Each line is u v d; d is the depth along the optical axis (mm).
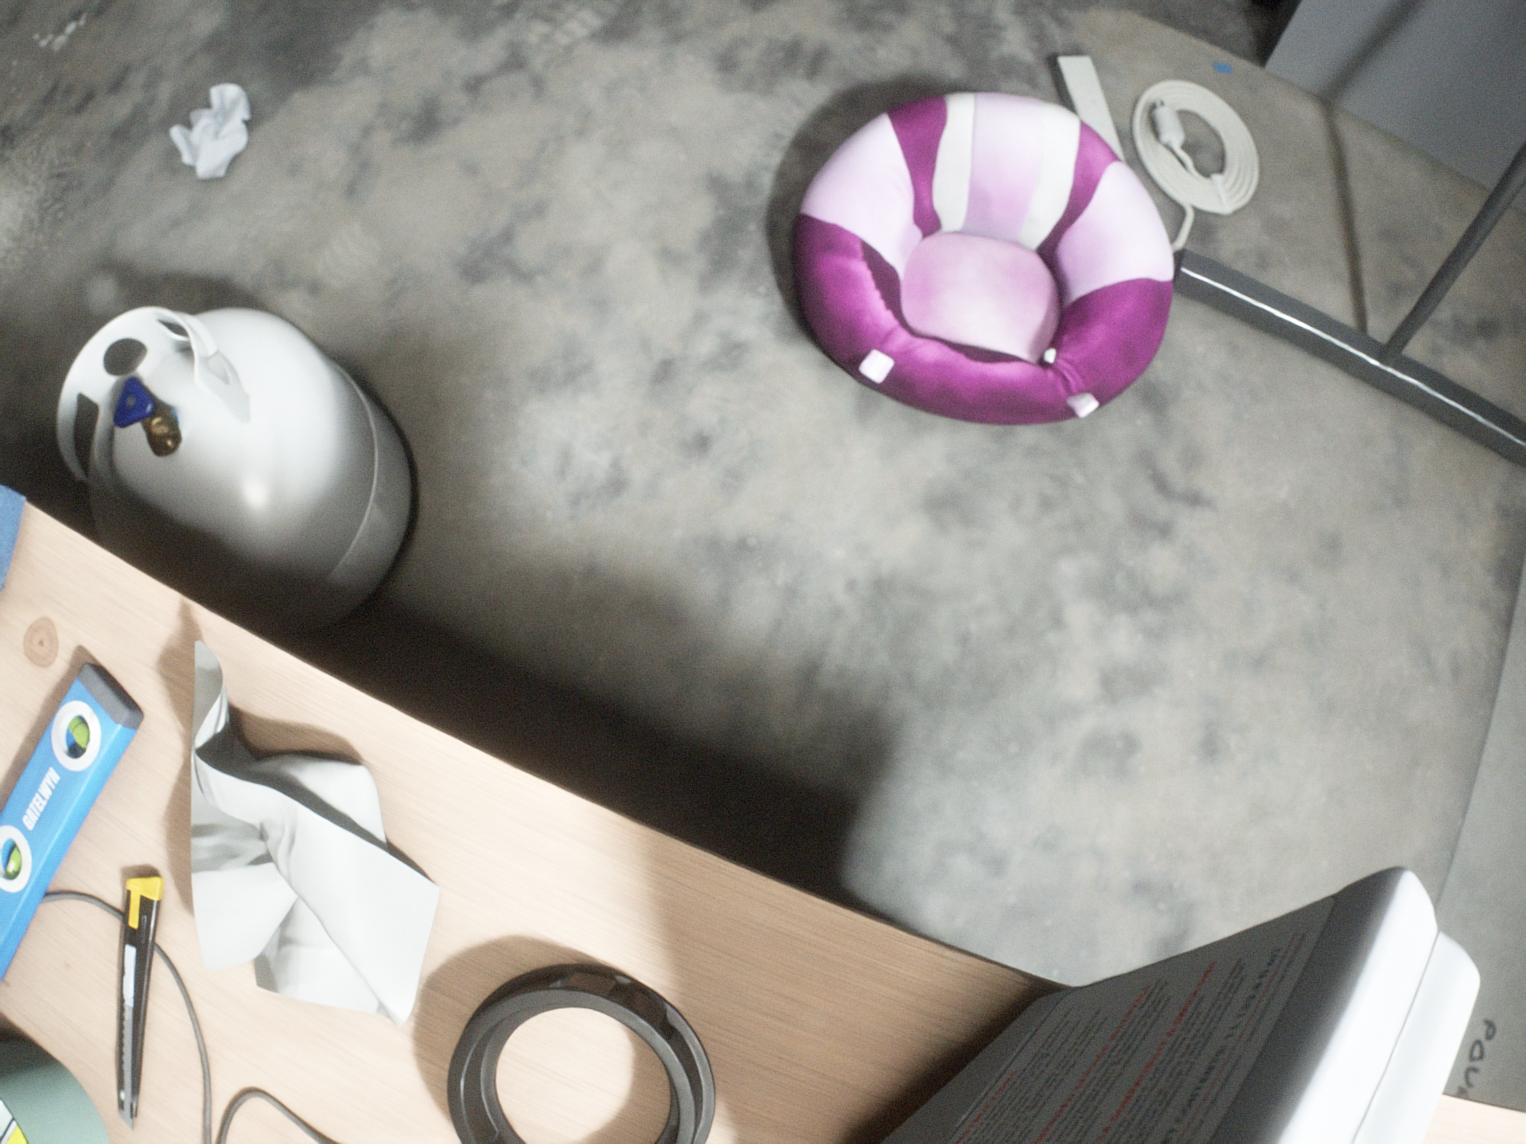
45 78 1478
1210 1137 229
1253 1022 265
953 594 1234
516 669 1232
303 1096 427
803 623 1233
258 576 957
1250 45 1389
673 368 1301
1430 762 1168
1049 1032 373
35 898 438
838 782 1195
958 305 1268
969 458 1266
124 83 1455
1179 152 1312
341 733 463
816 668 1222
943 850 1175
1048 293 1270
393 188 1373
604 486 1273
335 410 987
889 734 1204
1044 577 1234
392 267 1346
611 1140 422
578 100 1390
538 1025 434
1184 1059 277
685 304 1318
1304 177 1338
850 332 1193
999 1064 377
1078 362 1173
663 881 446
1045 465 1262
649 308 1318
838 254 1189
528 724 1219
